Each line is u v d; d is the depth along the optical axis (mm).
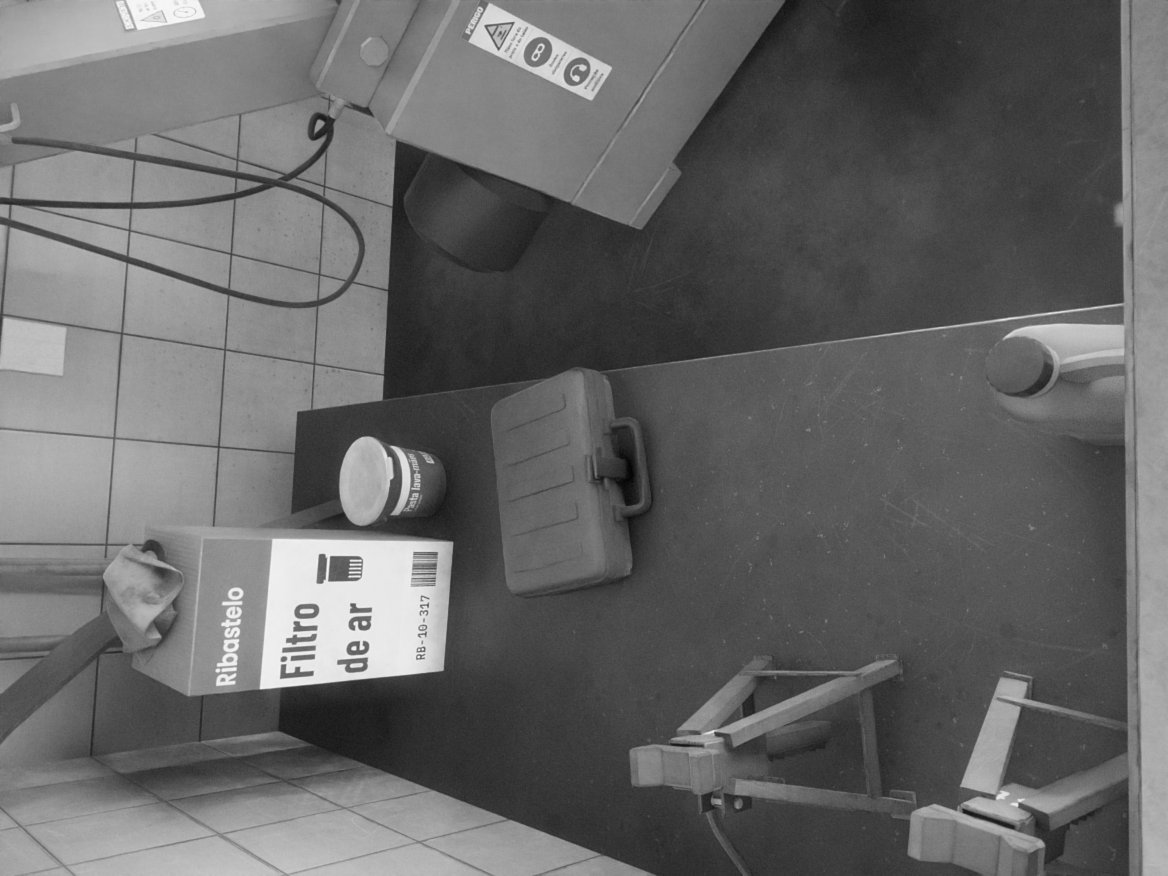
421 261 2117
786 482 1138
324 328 2089
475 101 1296
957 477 988
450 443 1630
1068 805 696
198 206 1900
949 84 1252
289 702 1960
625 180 1530
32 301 1686
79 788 1529
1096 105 1118
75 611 1719
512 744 1454
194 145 1898
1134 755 264
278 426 2006
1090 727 879
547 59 1298
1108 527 881
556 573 1305
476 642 1536
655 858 1236
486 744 1498
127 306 1799
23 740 1655
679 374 1272
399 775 1660
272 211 2011
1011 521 945
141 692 1795
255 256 1981
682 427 1261
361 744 1754
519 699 1451
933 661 991
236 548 1336
